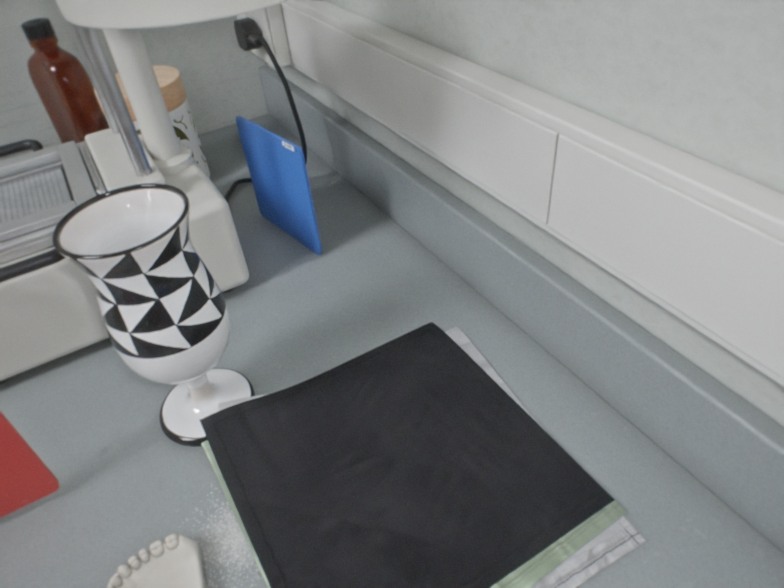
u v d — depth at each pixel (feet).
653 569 1.166
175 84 2.256
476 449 1.396
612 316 1.373
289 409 1.531
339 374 1.619
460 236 1.802
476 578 1.167
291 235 2.173
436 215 1.885
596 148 1.143
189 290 1.222
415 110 1.672
